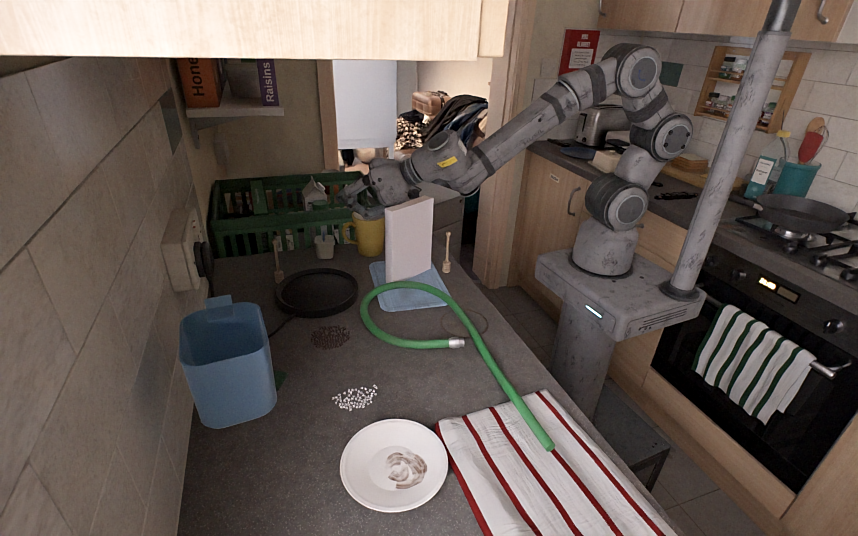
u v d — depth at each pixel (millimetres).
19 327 292
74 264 382
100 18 192
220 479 614
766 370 1307
